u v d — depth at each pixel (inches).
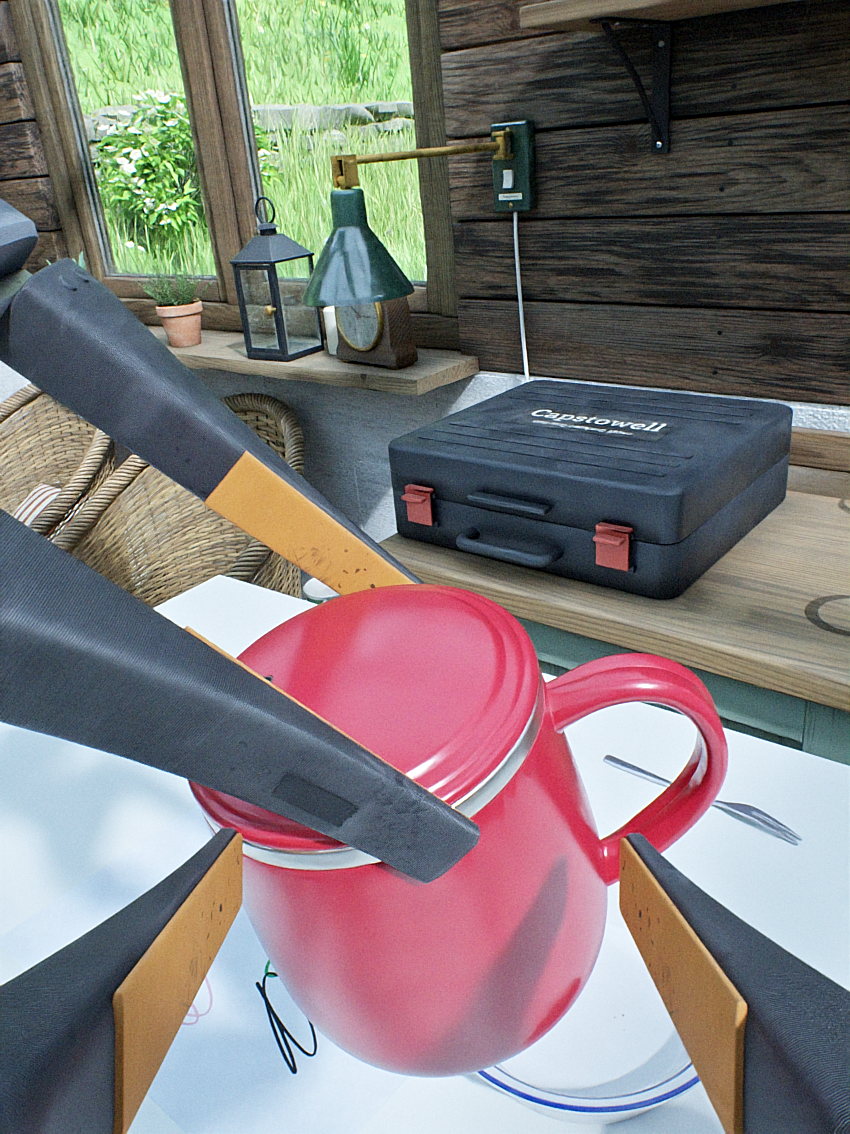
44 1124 3.49
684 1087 17.35
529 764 7.62
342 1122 19.33
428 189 59.03
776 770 28.47
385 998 7.90
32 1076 3.54
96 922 25.07
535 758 7.70
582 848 8.53
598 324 53.13
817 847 25.37
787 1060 3.79
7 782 31.26
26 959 24.09
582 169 50.12
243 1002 22.29
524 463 37.83
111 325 8.75
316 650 8.56
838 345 45.27
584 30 44.82
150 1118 19.79
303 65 229.84
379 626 8.63
